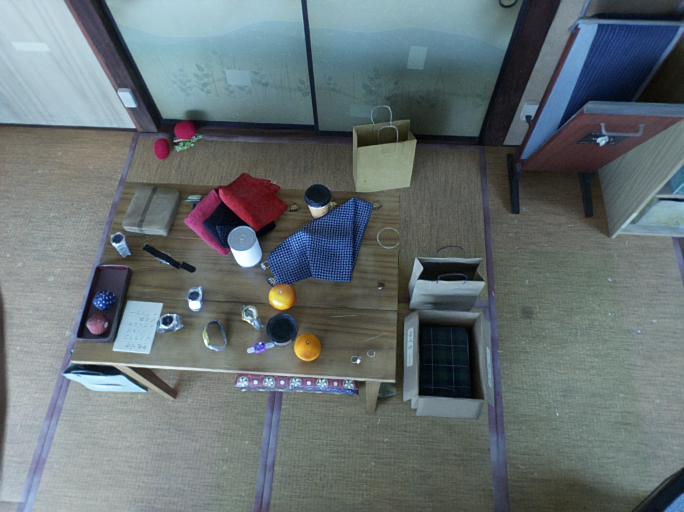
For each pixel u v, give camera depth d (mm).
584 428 1984
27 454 1978
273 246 1567
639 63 1821
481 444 1965
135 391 2075
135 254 1563
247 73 2339
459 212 2423
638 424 1987
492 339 2145
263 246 1567
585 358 2105
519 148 2357
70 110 2582
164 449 1978
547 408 2019
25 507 1895
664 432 1972
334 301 1483
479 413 1861
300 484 1915
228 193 1557
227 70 2331
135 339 1439
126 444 1988
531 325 2171
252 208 1552
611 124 1768
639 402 2023
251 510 1878
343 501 1887
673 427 1979
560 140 1955
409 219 2411
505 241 2350
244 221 1556
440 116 2458
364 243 1565
